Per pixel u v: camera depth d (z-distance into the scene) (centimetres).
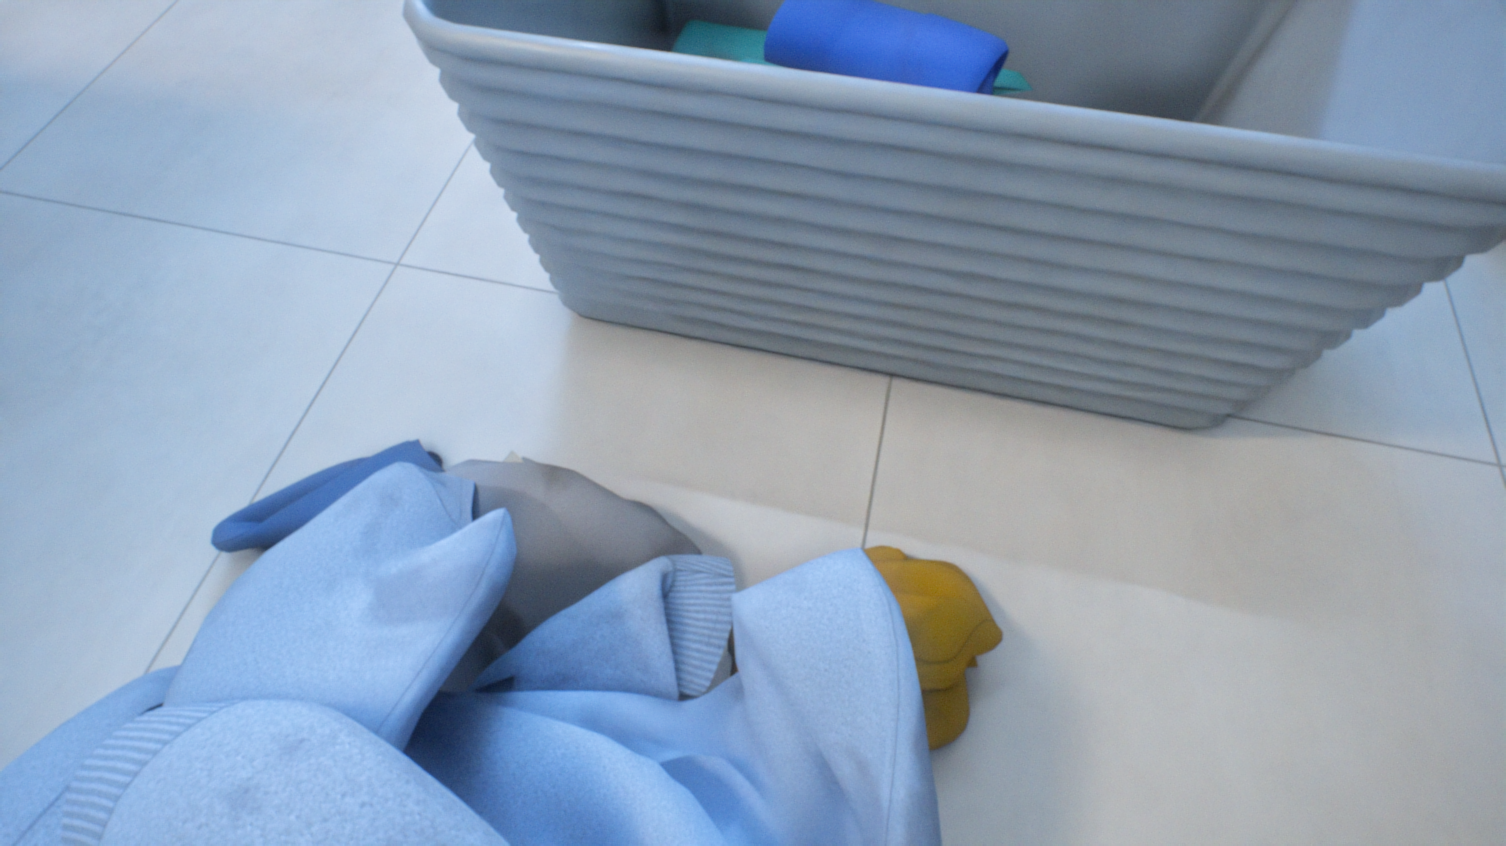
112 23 79.1
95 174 67.4
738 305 49.9
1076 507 49.5
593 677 33.0
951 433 52.4
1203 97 60.6
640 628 33.4
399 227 63.4
